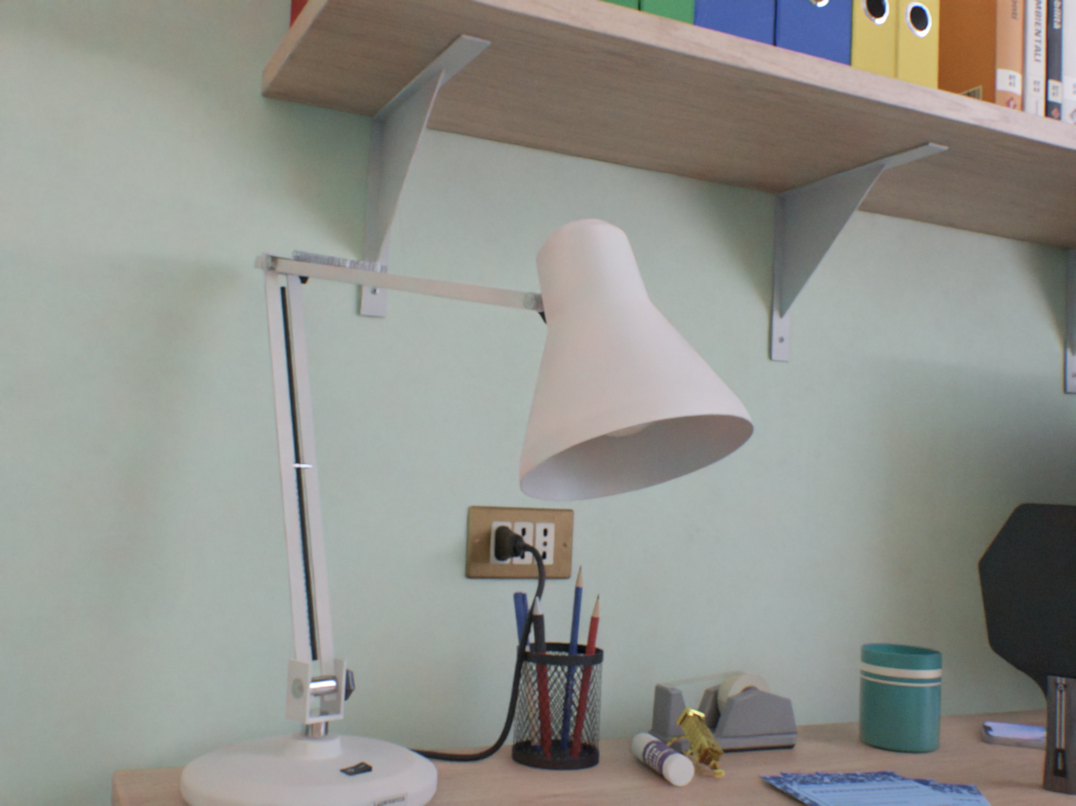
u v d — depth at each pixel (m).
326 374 1.055
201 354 1.006
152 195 0.994
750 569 1.258
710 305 1.250
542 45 0.884
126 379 0.977
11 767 0.925
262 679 1.017
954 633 1.388
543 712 1.009
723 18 0.912
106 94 0.981
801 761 1.066
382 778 0.838
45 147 0.957
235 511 1.013
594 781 0.960
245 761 0.861
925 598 1.369
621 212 1.205
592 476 0.747
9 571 0.931
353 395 1.066
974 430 1.418
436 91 0.952
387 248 1.082
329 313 1.059
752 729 1.099
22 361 0.942
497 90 0.992
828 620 1.303
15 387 0.939
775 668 1.267
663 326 0.674
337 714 0.893
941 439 1.393
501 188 1.144
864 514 1.333
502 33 0.864
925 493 1.377
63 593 0.948
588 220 0.710
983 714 1.344
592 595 1.169
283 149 1.047
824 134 1.070
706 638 1.228
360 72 0.963
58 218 0.959
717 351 1.251
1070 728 0.995
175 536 0.989
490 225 1.136
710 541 1.236
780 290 1.287
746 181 1.246
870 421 1.344
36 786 0.932
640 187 1.217
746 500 1.259
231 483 1.013
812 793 0.940
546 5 0.834
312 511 0.934
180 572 0.990
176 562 0.989
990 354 1.436
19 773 0.927
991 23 1.092
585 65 0.922
